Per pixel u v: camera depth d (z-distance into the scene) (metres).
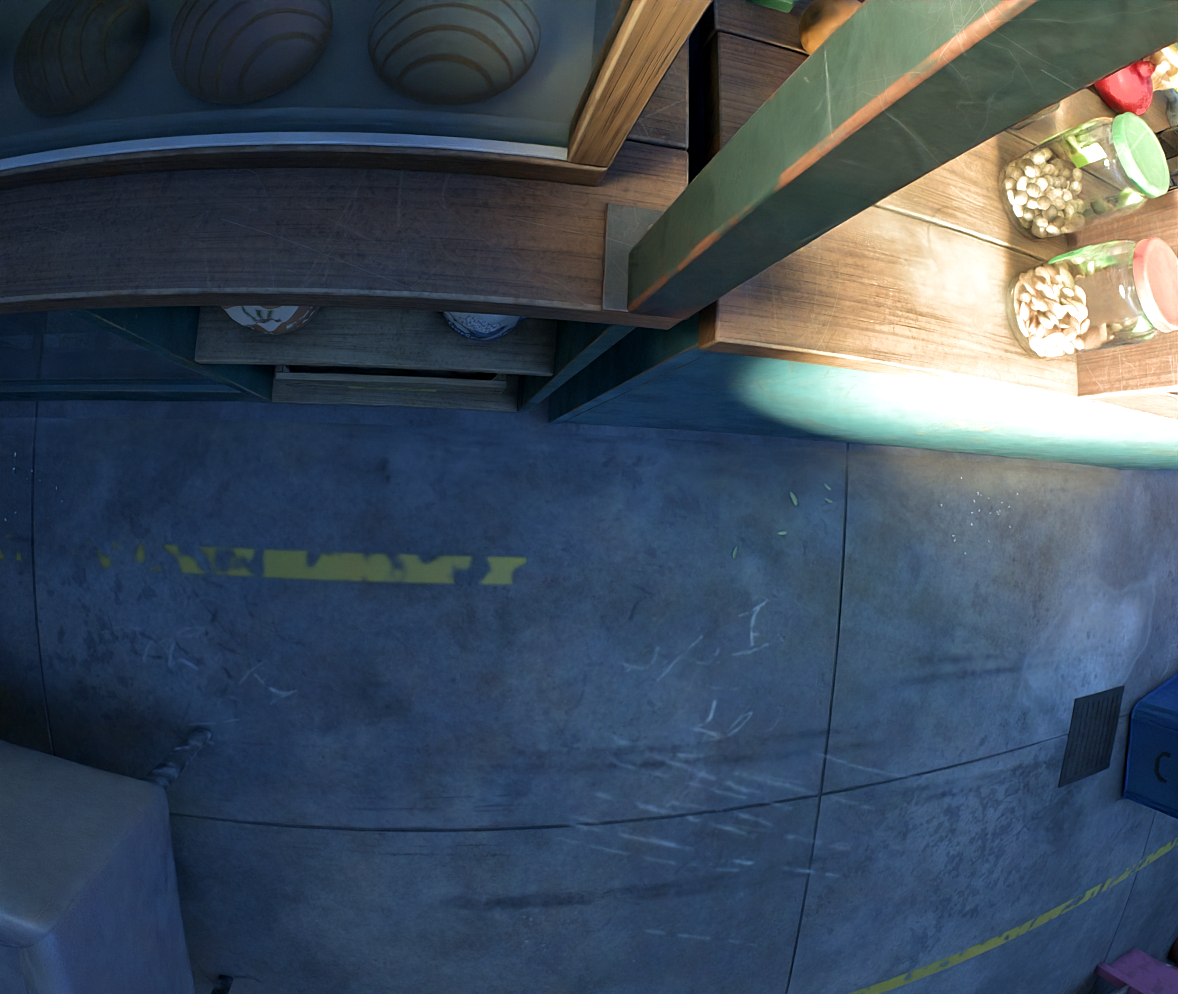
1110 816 1.824
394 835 1.224
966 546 1.566
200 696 1.123
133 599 1.086
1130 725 1.820
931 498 1.532
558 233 0.389
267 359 0.696
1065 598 1.682
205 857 1.115
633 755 1.350
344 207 0.356
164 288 0.328
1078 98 0.590
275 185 0.344
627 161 0.399
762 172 0.221
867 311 0.503
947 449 1.459
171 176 0.325
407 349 0.739
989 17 0.108
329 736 1.192
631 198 0.400
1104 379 0.536
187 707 1.115
